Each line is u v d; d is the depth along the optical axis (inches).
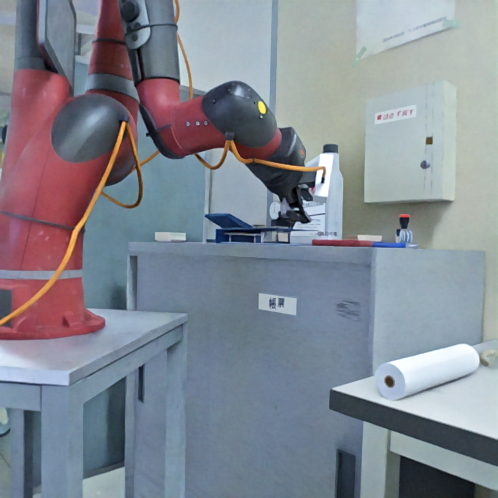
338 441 32.91
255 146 28.84
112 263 62.68
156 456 53.40
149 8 29.04
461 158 44.06
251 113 27.35
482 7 42.53
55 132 26.09
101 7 35.53
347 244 35.72
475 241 43.04
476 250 41.06
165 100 29.87
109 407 62.91
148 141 65.71
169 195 68.29
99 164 27.61
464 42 43.82
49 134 26.13
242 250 40.53
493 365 31.50
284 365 36.99
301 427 35.57
